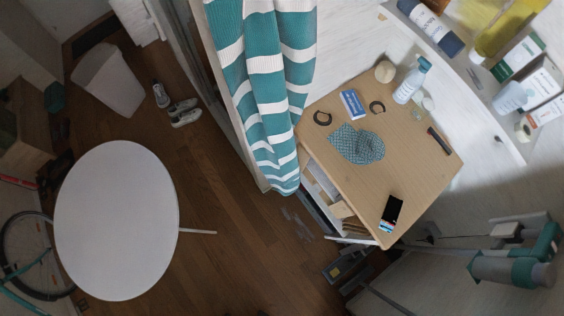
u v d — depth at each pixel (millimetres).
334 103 767
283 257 1447
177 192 1566
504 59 366
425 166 702
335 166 695
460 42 374
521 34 335
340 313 1323
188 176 1606
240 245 1465
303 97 508
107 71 1271
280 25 312
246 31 288
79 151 1643
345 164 698
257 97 397
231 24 261
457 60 418
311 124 739
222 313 1308
